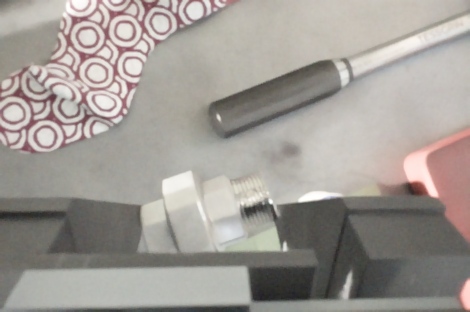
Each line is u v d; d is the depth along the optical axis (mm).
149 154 316
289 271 68
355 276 82
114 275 64
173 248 157
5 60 307
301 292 71
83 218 93
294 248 139
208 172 321
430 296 82
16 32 308
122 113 305
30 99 305
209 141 322
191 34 324
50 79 280
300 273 69
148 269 65
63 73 305
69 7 312
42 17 311
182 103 321
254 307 66
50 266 65
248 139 326
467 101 350
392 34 344
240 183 167
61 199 85
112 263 66
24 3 310
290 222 146
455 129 347
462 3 353
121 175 313
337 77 304
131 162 314
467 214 341
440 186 339
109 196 311
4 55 307
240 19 329
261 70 329
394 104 342
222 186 162
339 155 334
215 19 327
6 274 64
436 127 345
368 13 343
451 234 82
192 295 61
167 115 319
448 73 349
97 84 310
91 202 99
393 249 77
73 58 310
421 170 307
